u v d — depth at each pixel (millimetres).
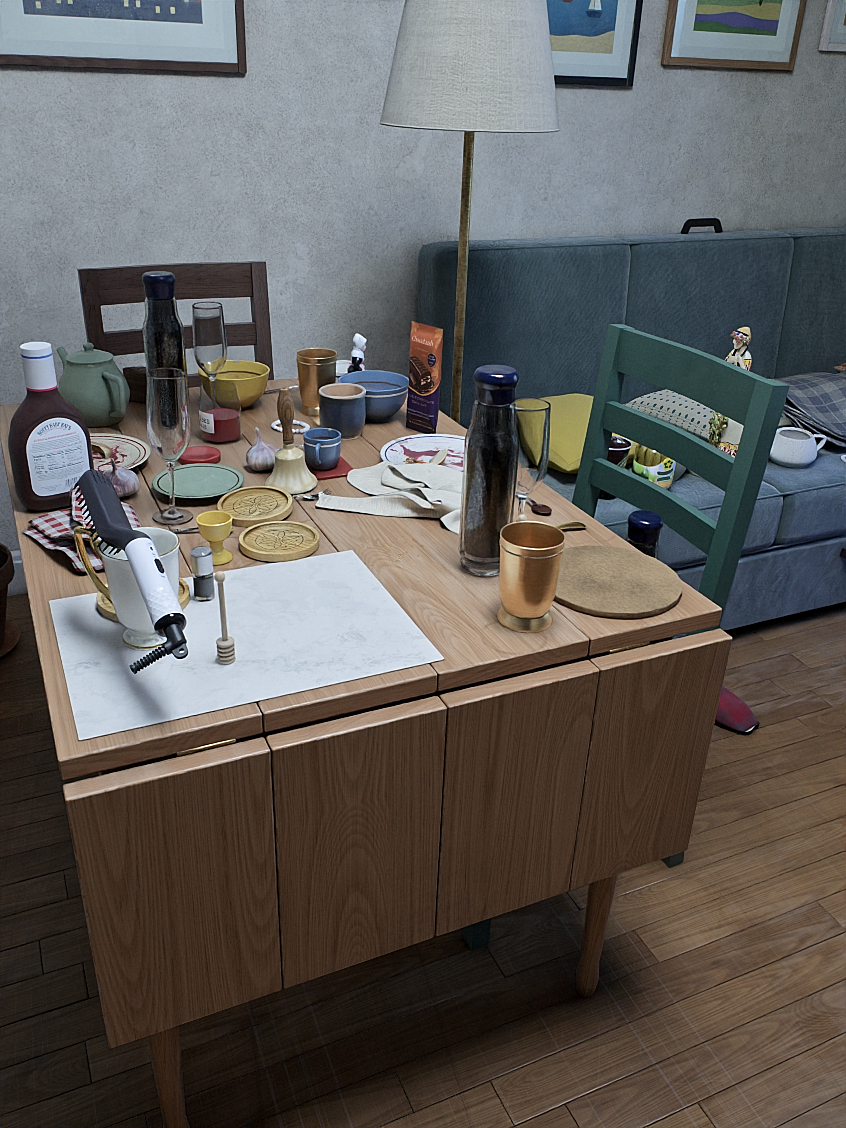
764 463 1468
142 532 1005
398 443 1658
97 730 947
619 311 2859
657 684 1181
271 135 2453
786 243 3031
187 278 2121
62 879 1757
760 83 2983
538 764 1153
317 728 1008
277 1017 1518
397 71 1817
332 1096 1403
